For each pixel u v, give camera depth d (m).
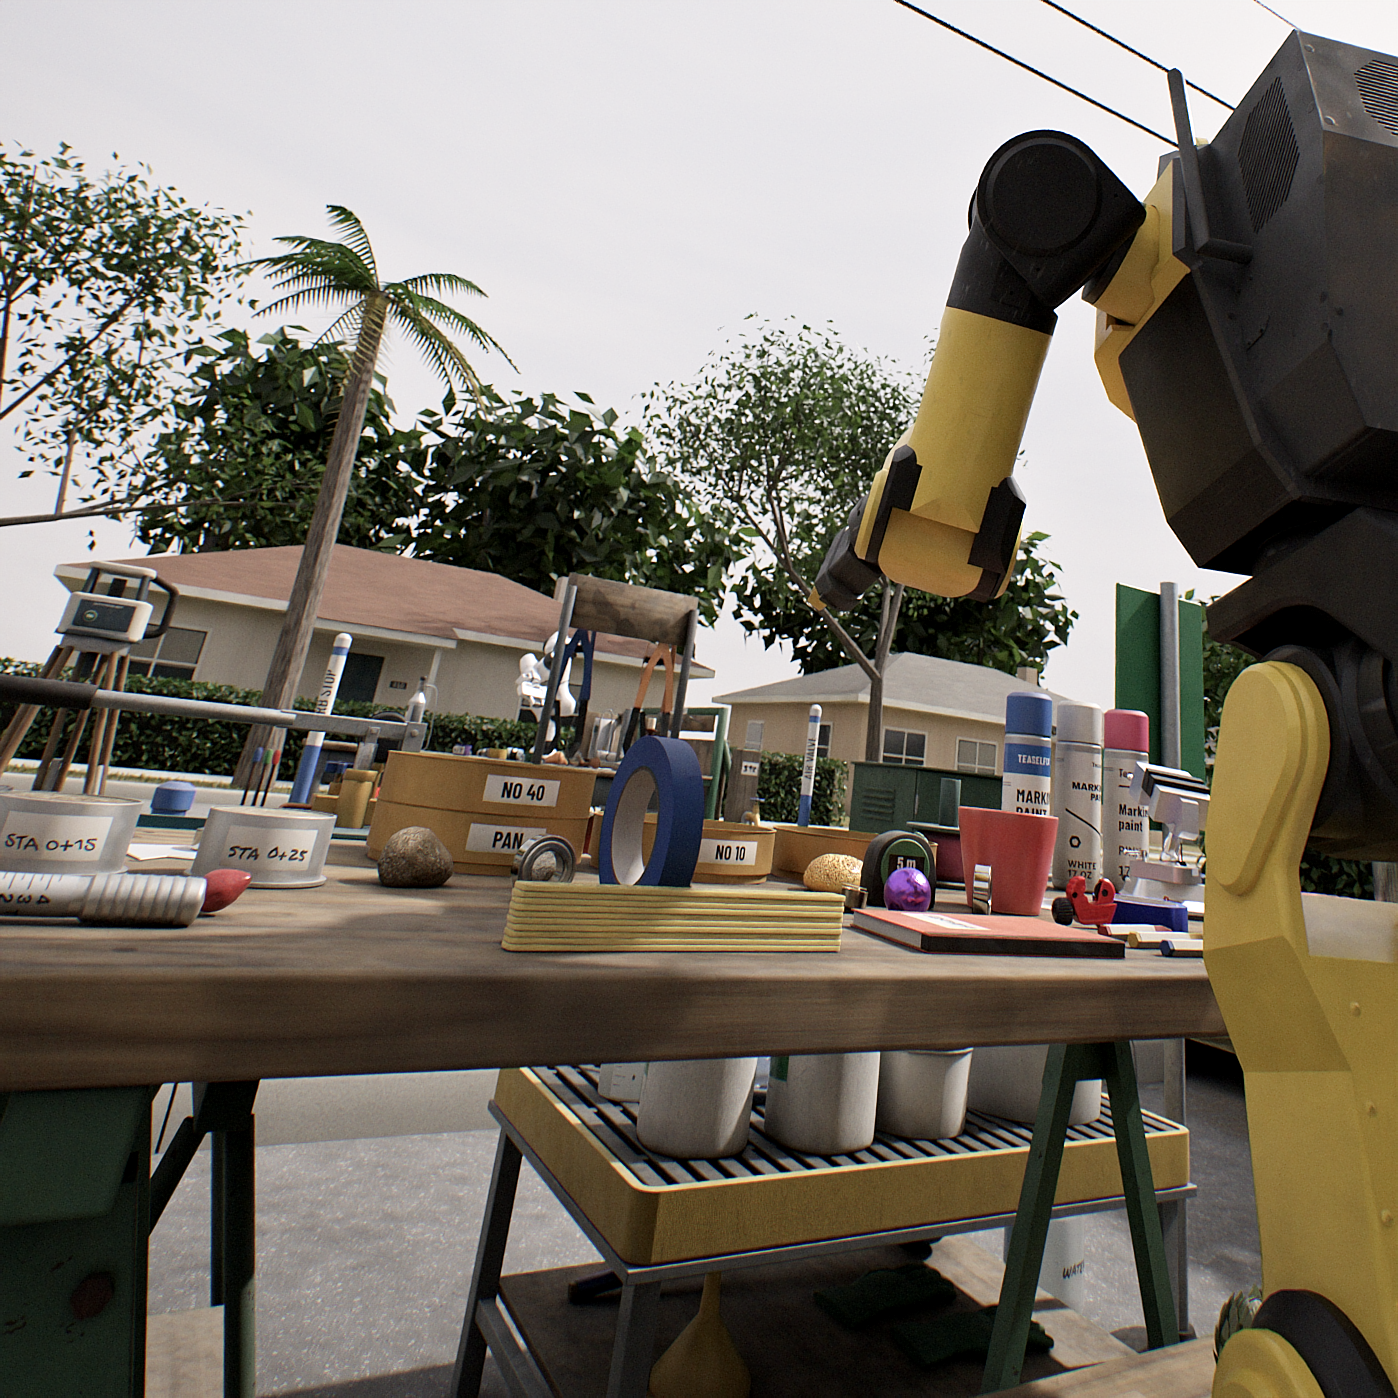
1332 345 0.598
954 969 0.676
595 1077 1.634
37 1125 0.424
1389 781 0.558
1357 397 0.590
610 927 0.608
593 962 0.570
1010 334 0.771
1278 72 0.707
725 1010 0.579
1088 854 1.412
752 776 3.988
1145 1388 1.189
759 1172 1.326
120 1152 0.436
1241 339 0.688
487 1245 1.608
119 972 0.443
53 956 0.454
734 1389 1.364
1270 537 0.694
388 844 0.780
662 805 0.702
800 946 0.677
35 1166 0.421
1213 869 0.633
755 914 0.664
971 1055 1.601
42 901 0.512
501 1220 1.627
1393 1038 0.557
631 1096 1.536
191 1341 1.262
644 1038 0.552
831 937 0.693
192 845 0.839
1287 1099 0.588
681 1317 1.565
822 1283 1.719
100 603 2.670
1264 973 0.594
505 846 0.904
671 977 0.568
